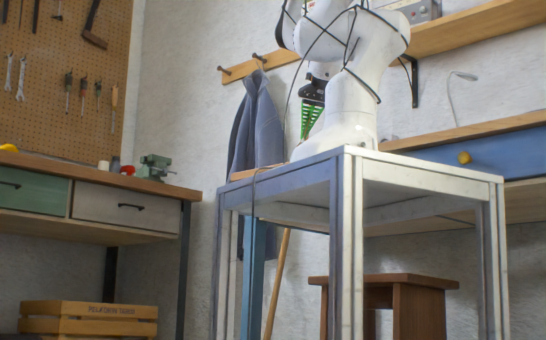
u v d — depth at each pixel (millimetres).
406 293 1819
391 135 2378
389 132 2441
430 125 2326
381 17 1500
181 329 2896
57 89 3313
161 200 2919
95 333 2721
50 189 2577
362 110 1472
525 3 1986
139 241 3099
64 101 3330
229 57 3160
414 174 1269
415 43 2277
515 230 2047
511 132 1529
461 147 1610
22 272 3096
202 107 3235
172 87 3438
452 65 2308
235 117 2892
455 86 2285
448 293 2164
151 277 3273
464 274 2137
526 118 1486
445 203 1461
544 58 2083
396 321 1783
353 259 1165
